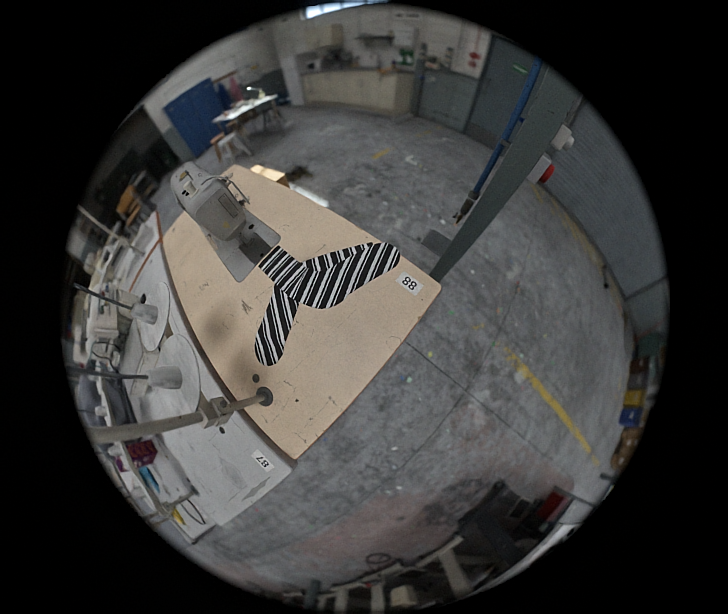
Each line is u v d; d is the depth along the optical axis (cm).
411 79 141.9
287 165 166.7
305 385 36.2
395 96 164.3
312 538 68.6
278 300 41.0
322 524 74.9
